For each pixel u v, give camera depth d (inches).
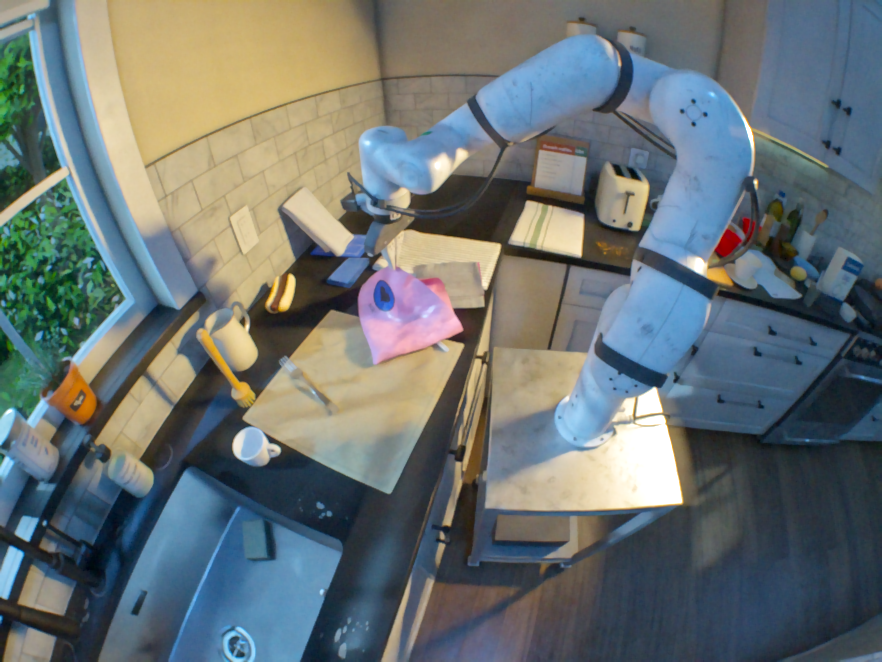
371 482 20.34
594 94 10.64
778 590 29.27
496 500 20.91
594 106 11.49
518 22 37.63
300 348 28.98
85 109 11.18
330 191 44.13
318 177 40.60
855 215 31.94
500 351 30.46
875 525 26.09
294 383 26.18
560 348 49.83
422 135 17.48
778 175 37.43
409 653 30.50
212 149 23.39
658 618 33.77
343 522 18.35
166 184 19.88
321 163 40.38
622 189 39.15
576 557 36.23
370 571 16.18
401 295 28.38
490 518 22.33
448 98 49.44
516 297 45.73
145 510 16.96
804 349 34.48
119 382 18.11
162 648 13.91
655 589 37.53
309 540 25.52
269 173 31.73
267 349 29.03
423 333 27.86
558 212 45.99
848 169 21.71
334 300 33.68
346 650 12.57
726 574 35.63
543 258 39.44
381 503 19.34
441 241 40.67
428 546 27.96
